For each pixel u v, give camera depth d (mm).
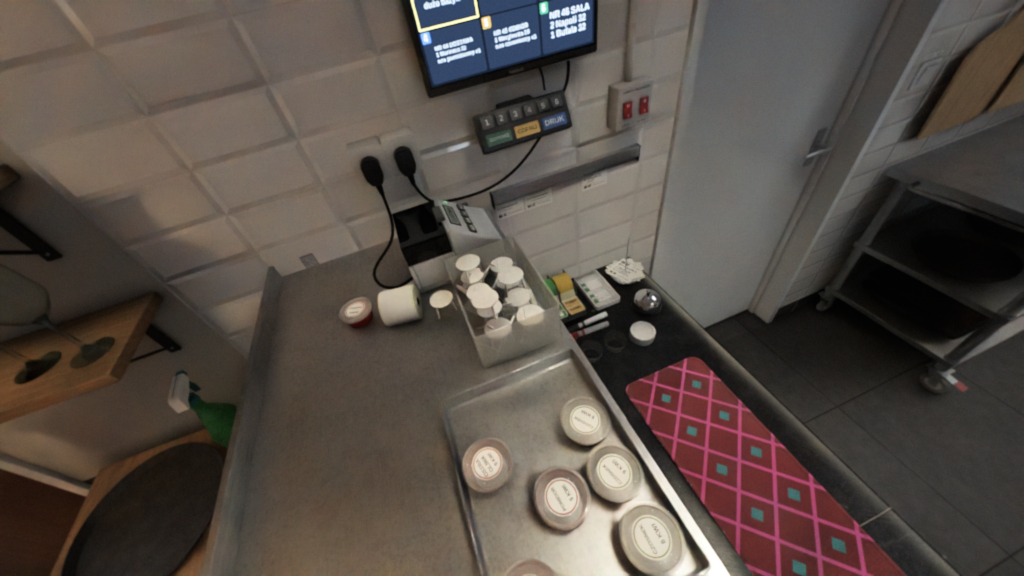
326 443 526
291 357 659
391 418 538
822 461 724
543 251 1100
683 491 727
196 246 751
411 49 668
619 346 996
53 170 599
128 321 711
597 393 497
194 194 692
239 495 476
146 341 842
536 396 522
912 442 1489
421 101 728
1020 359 1651
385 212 848
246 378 588
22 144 567
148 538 842
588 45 723
